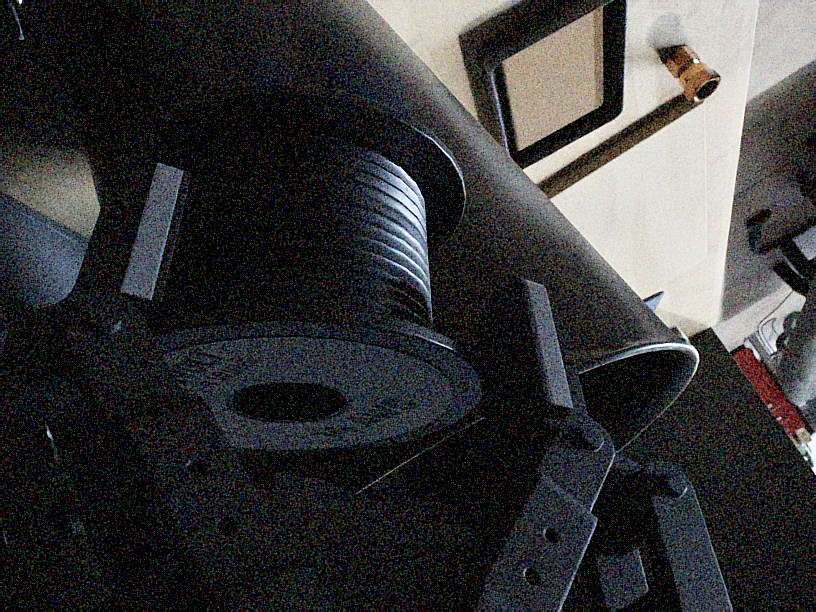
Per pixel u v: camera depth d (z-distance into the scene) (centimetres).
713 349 153.8
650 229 94.1
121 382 11.4
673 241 101.0
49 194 49.0
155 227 13.8
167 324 14.4
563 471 14.2
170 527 10.0
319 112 17.0
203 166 17.4
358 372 16.6
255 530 10.3
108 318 11.9
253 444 20.8
